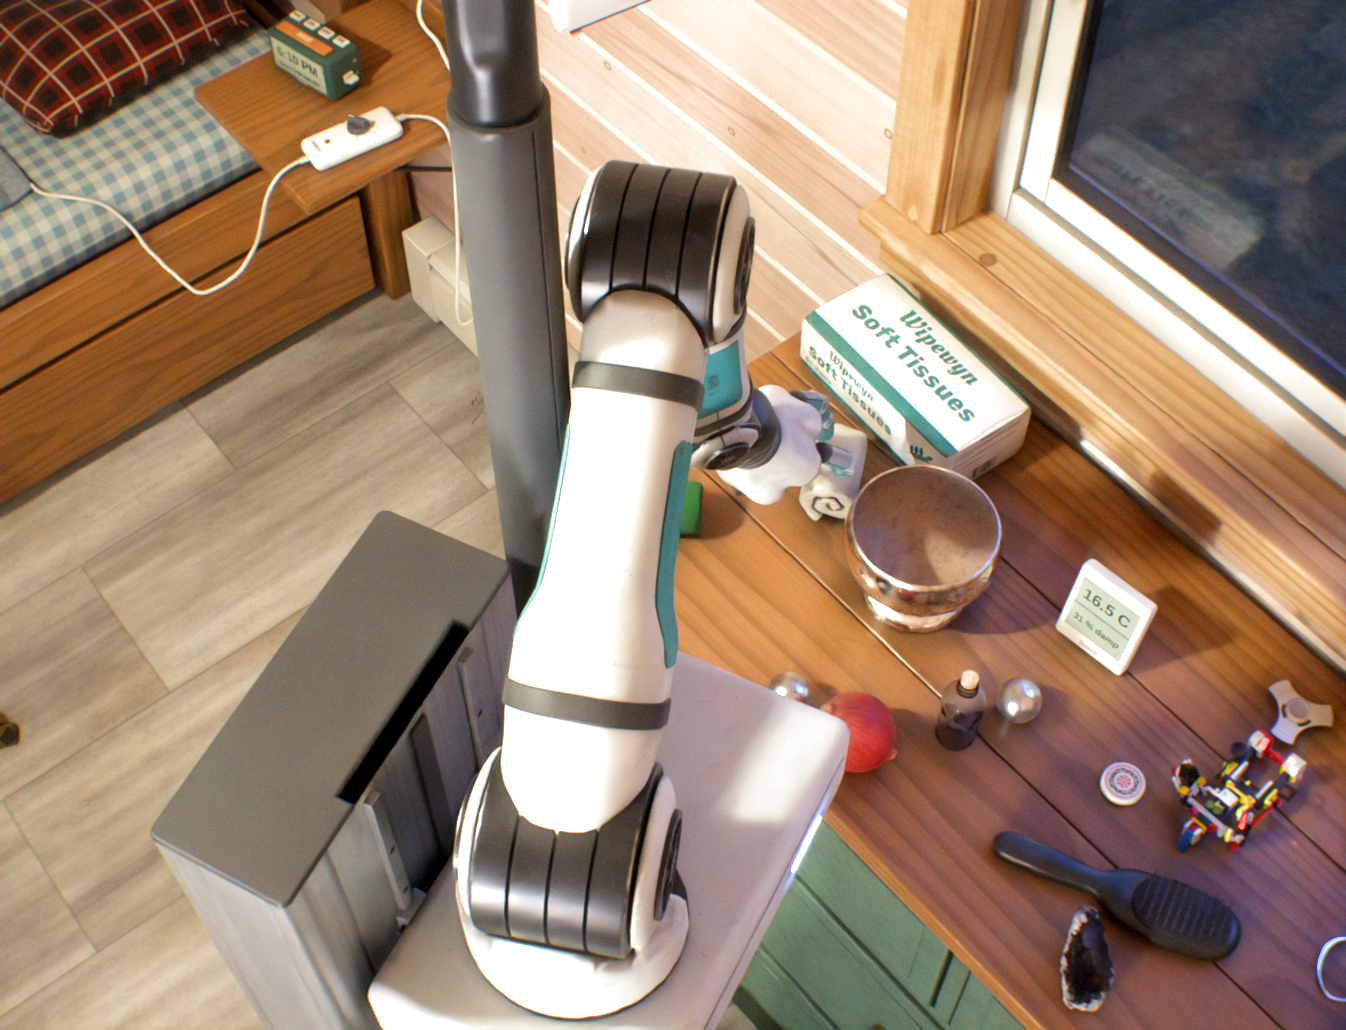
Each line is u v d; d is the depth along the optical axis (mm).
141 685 2606
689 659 1225
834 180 1909
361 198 2922
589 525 970
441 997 1074
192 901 1031
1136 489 1758
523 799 972
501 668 1125
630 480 969
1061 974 1433
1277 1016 1403
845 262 1981
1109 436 1724
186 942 2354
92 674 2618
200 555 2752
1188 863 1492
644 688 963
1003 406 1715
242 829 964
